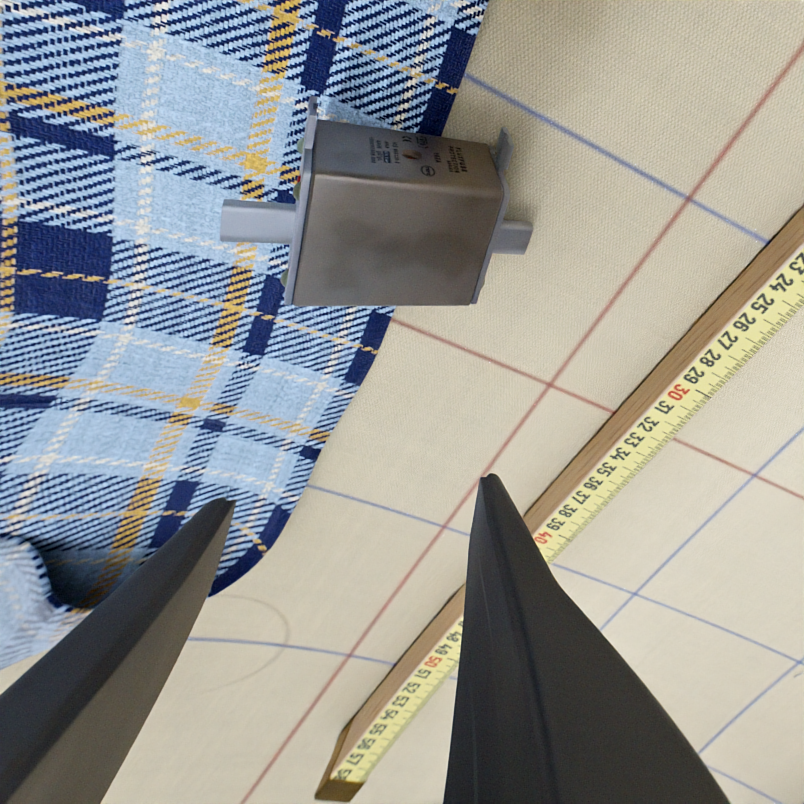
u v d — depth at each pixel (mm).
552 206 216
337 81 193
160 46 189
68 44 189
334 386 253
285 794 387
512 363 251
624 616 336
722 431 271
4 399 251
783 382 257
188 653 330
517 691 72
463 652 97
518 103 197
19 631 279
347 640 338
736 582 323
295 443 267
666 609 334
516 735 70
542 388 258
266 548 284
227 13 184
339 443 272
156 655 82
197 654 332
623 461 253
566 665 72
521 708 70
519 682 72
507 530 93
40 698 71
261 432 265
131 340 240
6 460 263
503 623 80
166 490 278
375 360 250
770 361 251
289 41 187
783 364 252
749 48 189
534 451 276
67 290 229
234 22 185
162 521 287
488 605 88
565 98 196
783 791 409
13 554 280
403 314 239
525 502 293
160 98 196
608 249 225
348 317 237
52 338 239
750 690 368
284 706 357
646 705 69
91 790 82
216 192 212
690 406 239
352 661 346
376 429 268
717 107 198
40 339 239
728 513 297
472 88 195
